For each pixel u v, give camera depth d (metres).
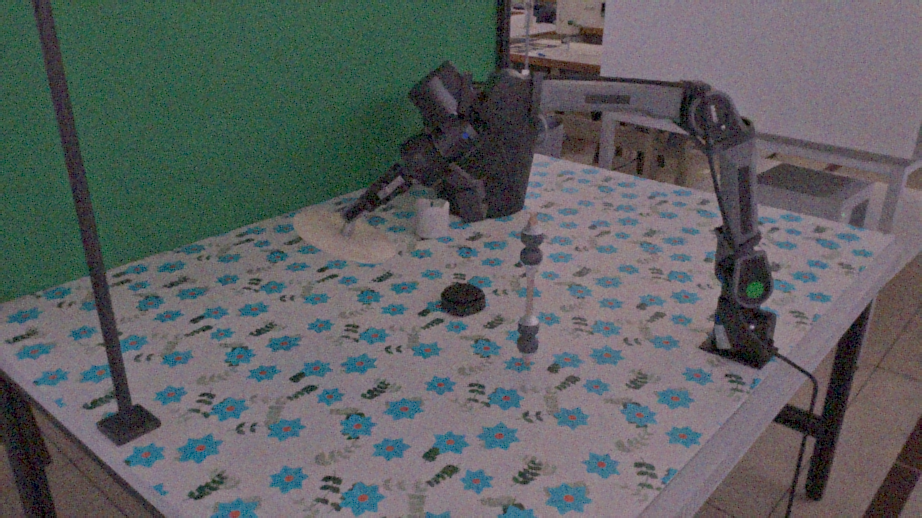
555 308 1.341
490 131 1.055
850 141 2.291
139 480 0.931
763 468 2.053
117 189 1.449
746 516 1.885
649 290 1.410
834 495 1.957
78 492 1.949
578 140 5.185
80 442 1.084
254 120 1.640
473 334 1.254
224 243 1.603
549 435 1.006
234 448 0.977
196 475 0.929
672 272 1.484
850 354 1.762
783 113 2.408
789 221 1.746
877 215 3.201
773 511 1.902
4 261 1.328
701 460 0.966
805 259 1.546
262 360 1.175
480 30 2.122
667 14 2.588
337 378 1.129
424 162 1.024
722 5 2.446
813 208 2.642
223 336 1.242
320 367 1.157
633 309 1.339
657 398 1.087
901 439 2.173
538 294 1.391
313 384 1.114
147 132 1.464
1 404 1.338
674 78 2.637
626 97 1.017
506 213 1.758
